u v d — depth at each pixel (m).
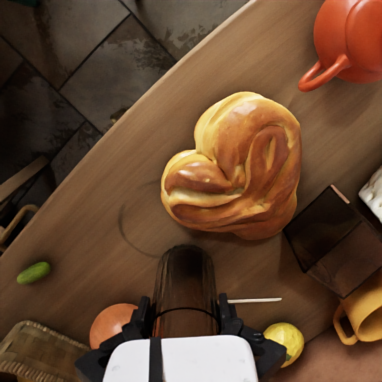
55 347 0.315
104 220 0.286
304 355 0.435
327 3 0.213
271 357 0.193
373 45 0.201
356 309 0.320
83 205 0.275
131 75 0.905
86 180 0.265
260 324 0.399
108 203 0.280
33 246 0.280
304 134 0.295
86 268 0.304
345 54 0.213
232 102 0.239
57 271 0.298
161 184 0.270
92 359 0.174
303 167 0.310
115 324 0.280
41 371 0.274
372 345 0.377
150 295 0.338
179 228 0.308
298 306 0.399
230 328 0.215
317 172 0.316
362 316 0.307
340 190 0.332
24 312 0.312
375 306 0.303
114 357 0.163
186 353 0.172
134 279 0.323
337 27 0.206
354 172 0.326
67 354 0.320
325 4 0.216
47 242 0.281
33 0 0.712
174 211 0.256
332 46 0.216
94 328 0.281
